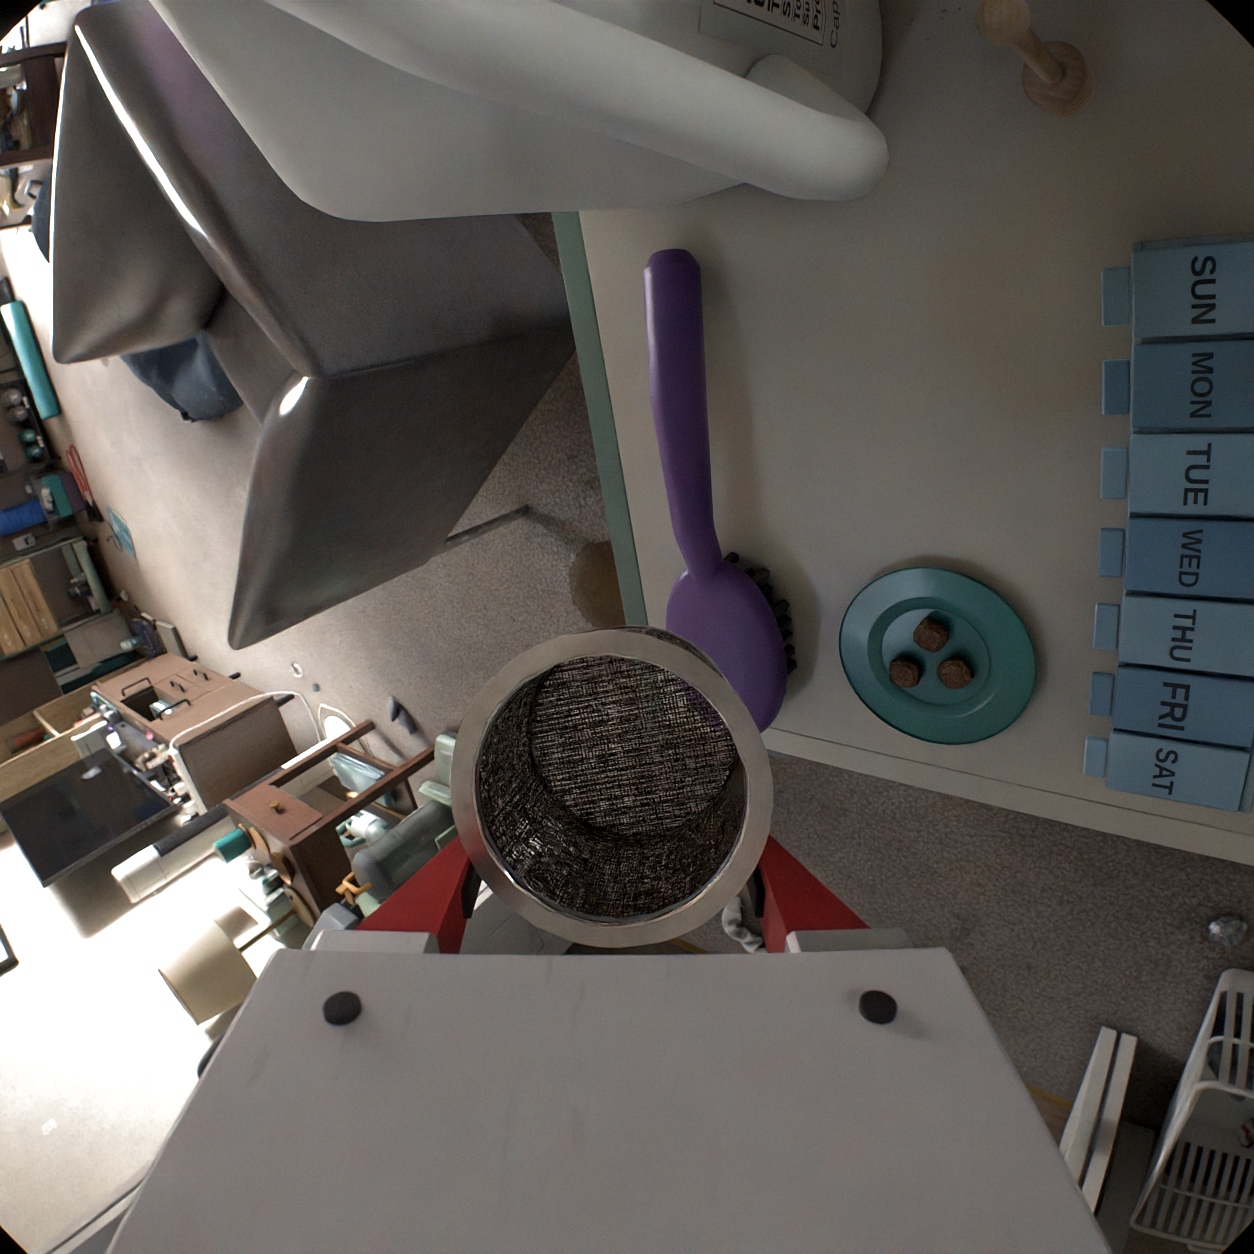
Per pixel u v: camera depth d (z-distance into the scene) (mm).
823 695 386
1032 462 277
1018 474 282
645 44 118
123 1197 1256
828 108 172
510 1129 93
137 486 3291
